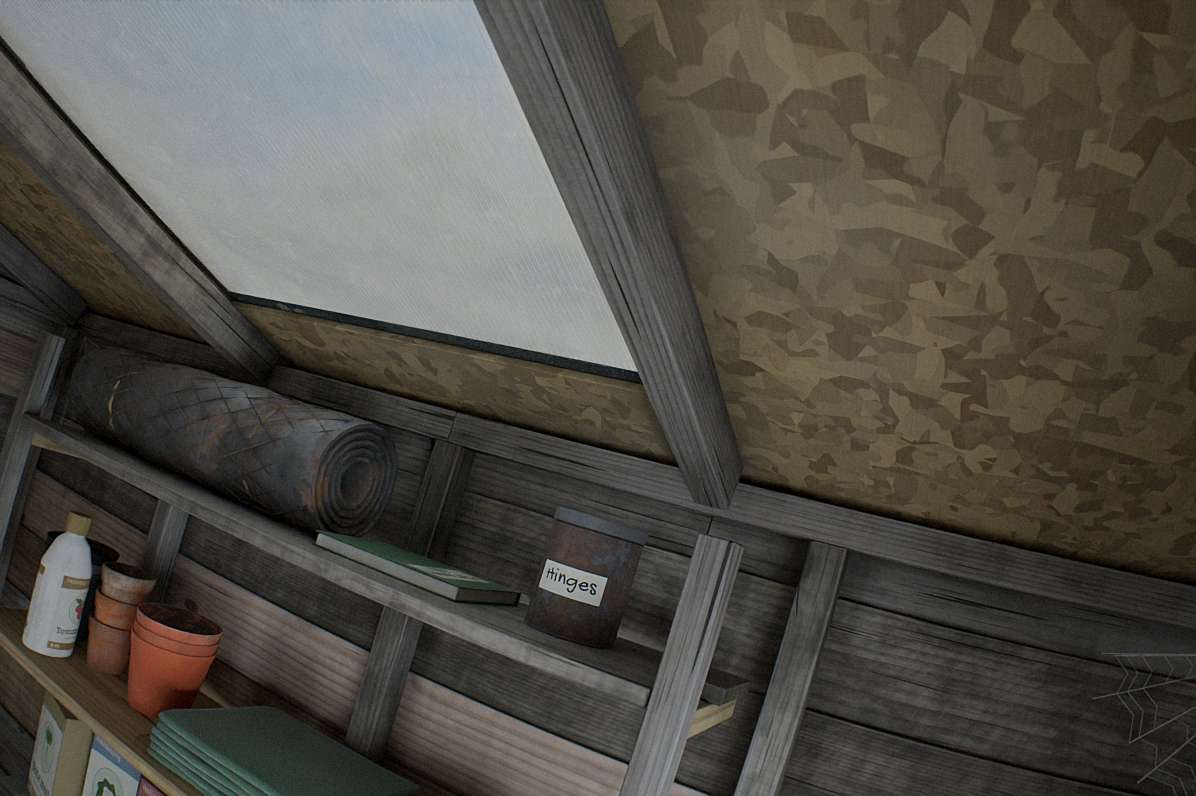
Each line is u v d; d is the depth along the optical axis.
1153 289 0.452
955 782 0.795
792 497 0.917
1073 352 0.538
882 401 0.705
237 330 1.200
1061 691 0.778
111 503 1.464
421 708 1.075
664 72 0.482
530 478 1.111
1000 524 0.812
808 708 0.891
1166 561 0.728
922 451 0.750
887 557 0.857
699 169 0.547
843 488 0.891
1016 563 0.798
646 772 0.633
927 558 0.839
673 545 1.009
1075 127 0.386
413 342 1.030
